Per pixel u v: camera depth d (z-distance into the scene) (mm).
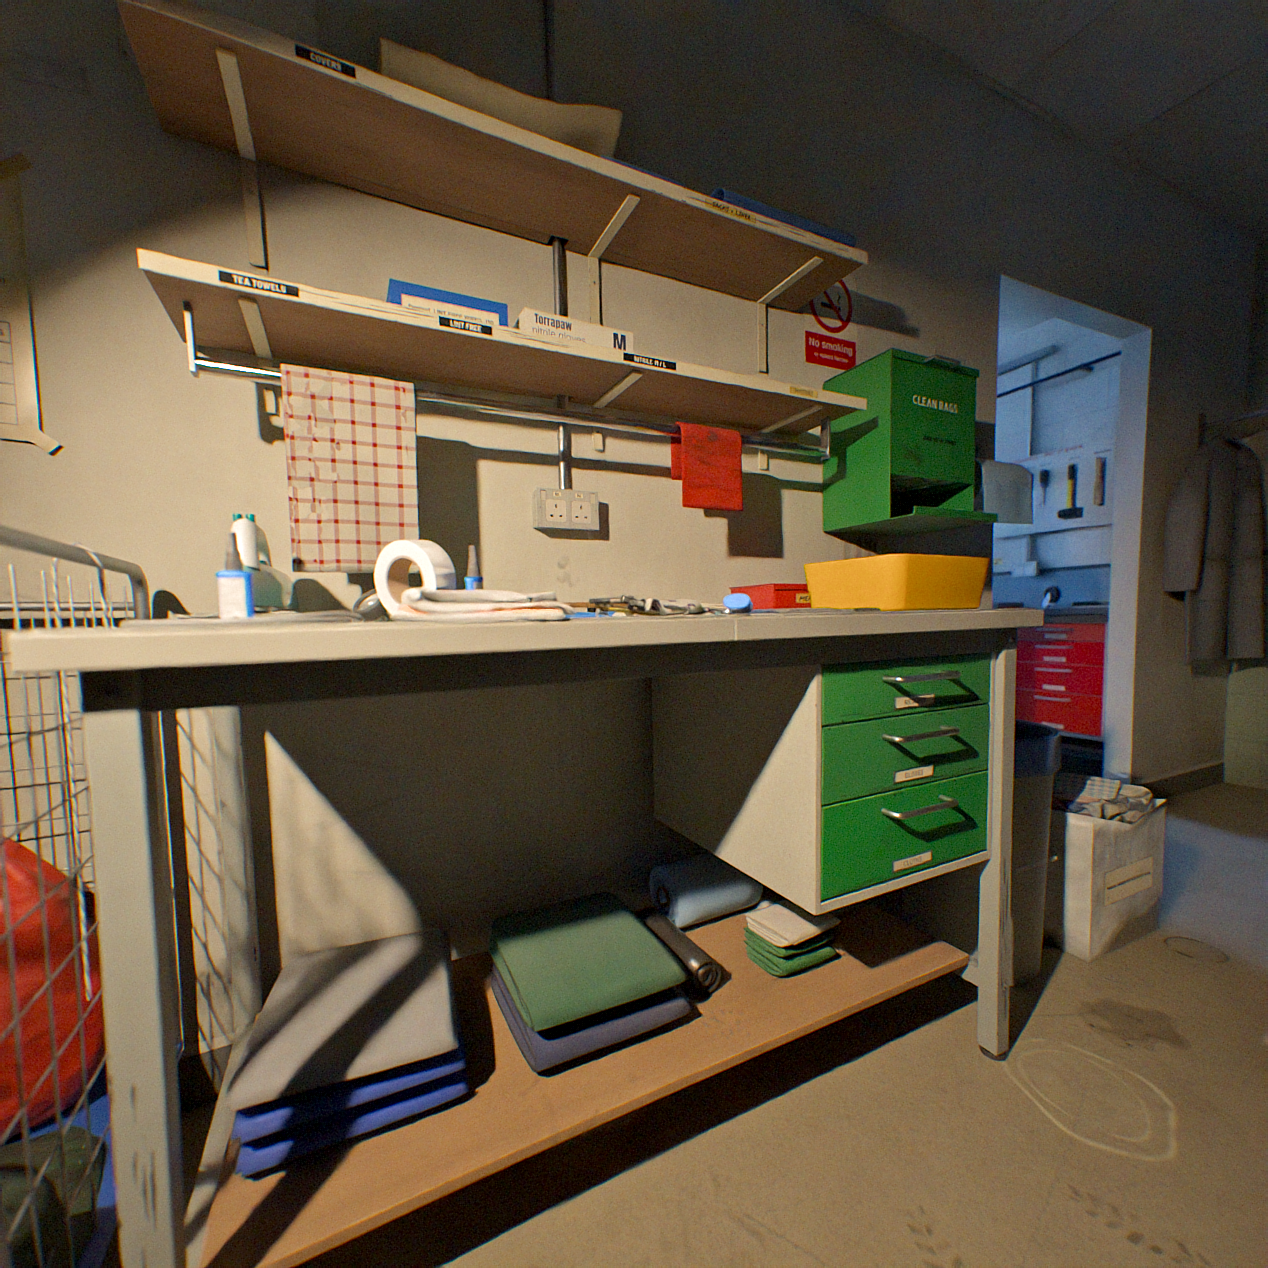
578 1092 885
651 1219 883
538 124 1049
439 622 633
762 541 1634
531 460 1333
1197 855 2128
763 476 1624
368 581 1196
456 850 1304
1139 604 2557
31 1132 884
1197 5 1706
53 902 878
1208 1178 942
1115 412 3321
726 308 1542
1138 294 2408
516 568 1331
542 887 1399
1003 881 1154
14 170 938
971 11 1710
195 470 1060
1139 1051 1203
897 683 1011
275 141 1034
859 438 1582
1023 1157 976
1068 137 2142
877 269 1773
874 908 1415
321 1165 780
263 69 905
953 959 1202
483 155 1066
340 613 721
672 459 1340
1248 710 2906
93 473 1000
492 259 1271
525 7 1277
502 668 700
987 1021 1185
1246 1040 1234
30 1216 606
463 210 1204
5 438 947
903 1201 905
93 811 530
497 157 1071
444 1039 844
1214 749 2942
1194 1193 918
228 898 1059
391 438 1037
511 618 671
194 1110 1105
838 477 1655
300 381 971
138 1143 559
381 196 1163
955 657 1076
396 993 934
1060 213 2151
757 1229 867
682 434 1296
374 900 1233
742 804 1116
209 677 571
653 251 1351
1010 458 3833
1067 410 3530
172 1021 592
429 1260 838
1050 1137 1012
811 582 1205
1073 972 1458
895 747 1017
